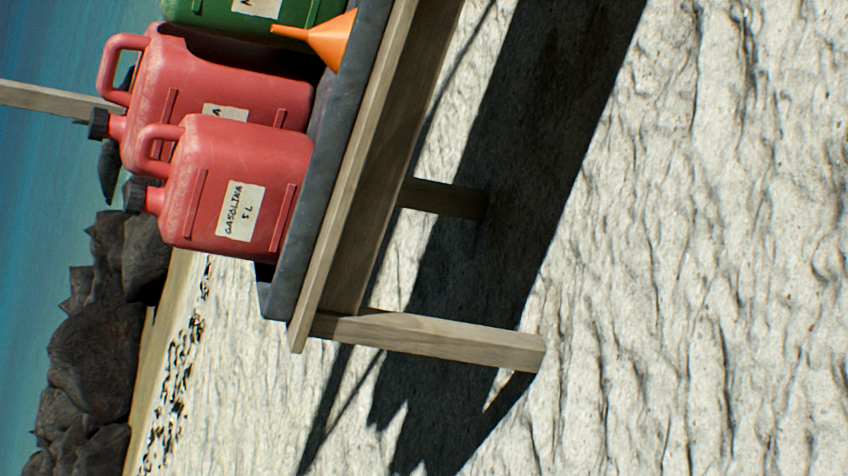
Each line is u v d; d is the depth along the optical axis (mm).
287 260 2346
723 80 2084
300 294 2382
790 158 1882
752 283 1917
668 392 2077
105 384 9300
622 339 2242
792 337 1805
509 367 2494
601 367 2293
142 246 8784
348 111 2233
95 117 2520
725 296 1976
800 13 1917
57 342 9365
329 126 2241
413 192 2832
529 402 2530
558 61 2677
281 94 2479
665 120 2234
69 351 9316
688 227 2108
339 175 2282
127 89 13142
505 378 2650
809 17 1895
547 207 2607
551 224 2577
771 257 1884
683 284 2092
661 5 2315
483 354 2472
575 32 2626
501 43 2978
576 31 2622
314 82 2515
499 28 3005
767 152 1938
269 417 4268
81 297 11243
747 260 1939
